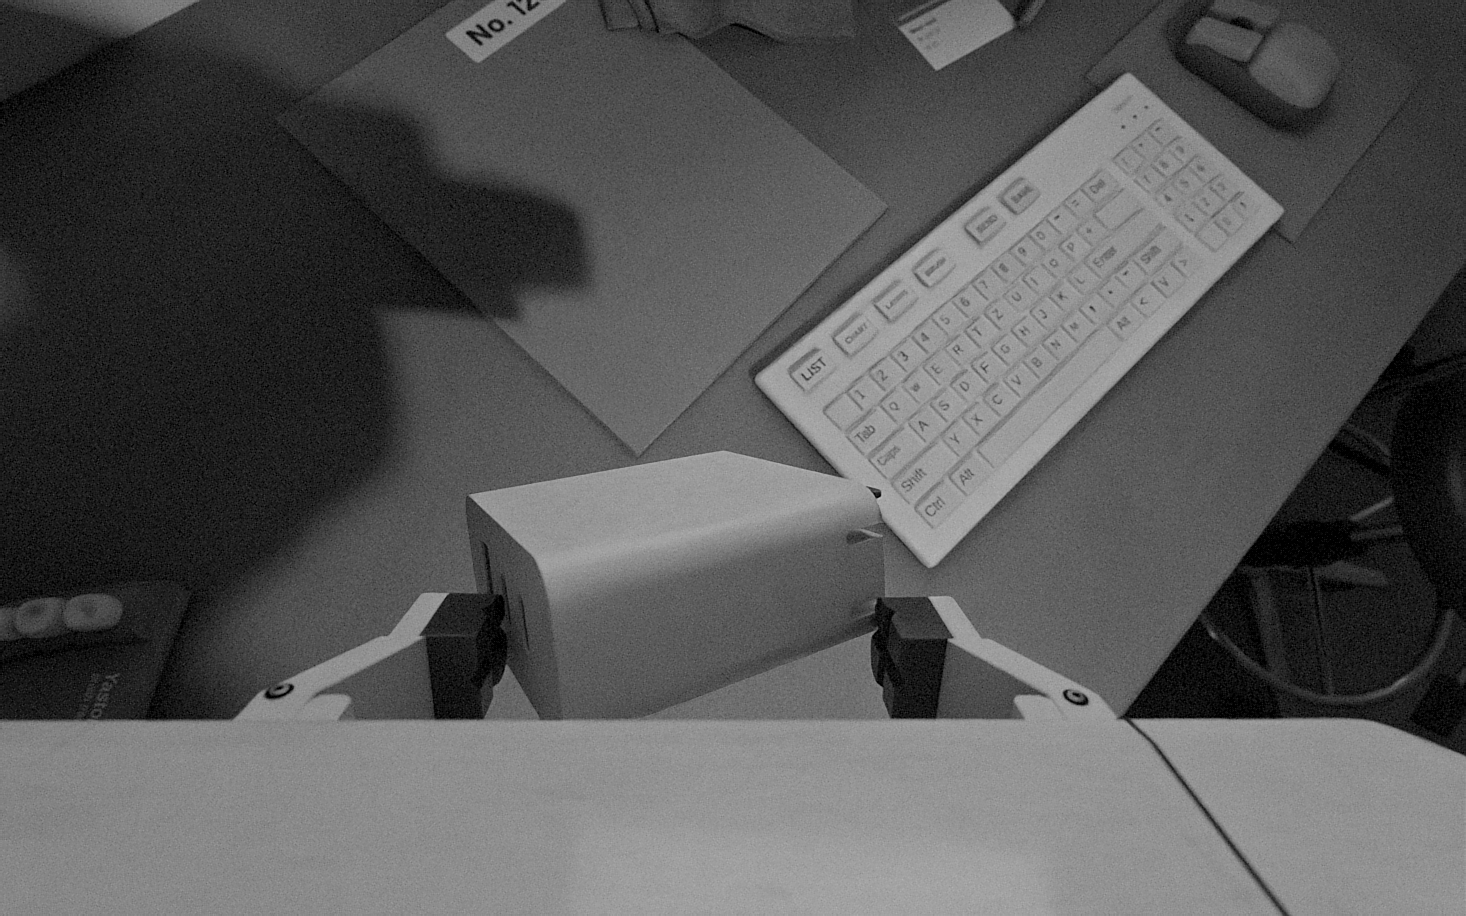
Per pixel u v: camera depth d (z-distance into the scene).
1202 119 0.503
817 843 0.068
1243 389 0.446
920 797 0.074
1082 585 0.399
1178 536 0.413
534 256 0.413
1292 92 0.484
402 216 0.411
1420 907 0.064
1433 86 0.541
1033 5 0.505
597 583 0.106
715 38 0.480
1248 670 0.921
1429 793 0.077
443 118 0.433
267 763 0.075
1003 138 0.482
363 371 0.389
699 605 0.116
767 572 0.122
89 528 0.352
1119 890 0.064
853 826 0.070
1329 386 0.454
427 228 0.411
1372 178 0.508
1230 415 0.440
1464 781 0.079
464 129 0.432
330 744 0.079
